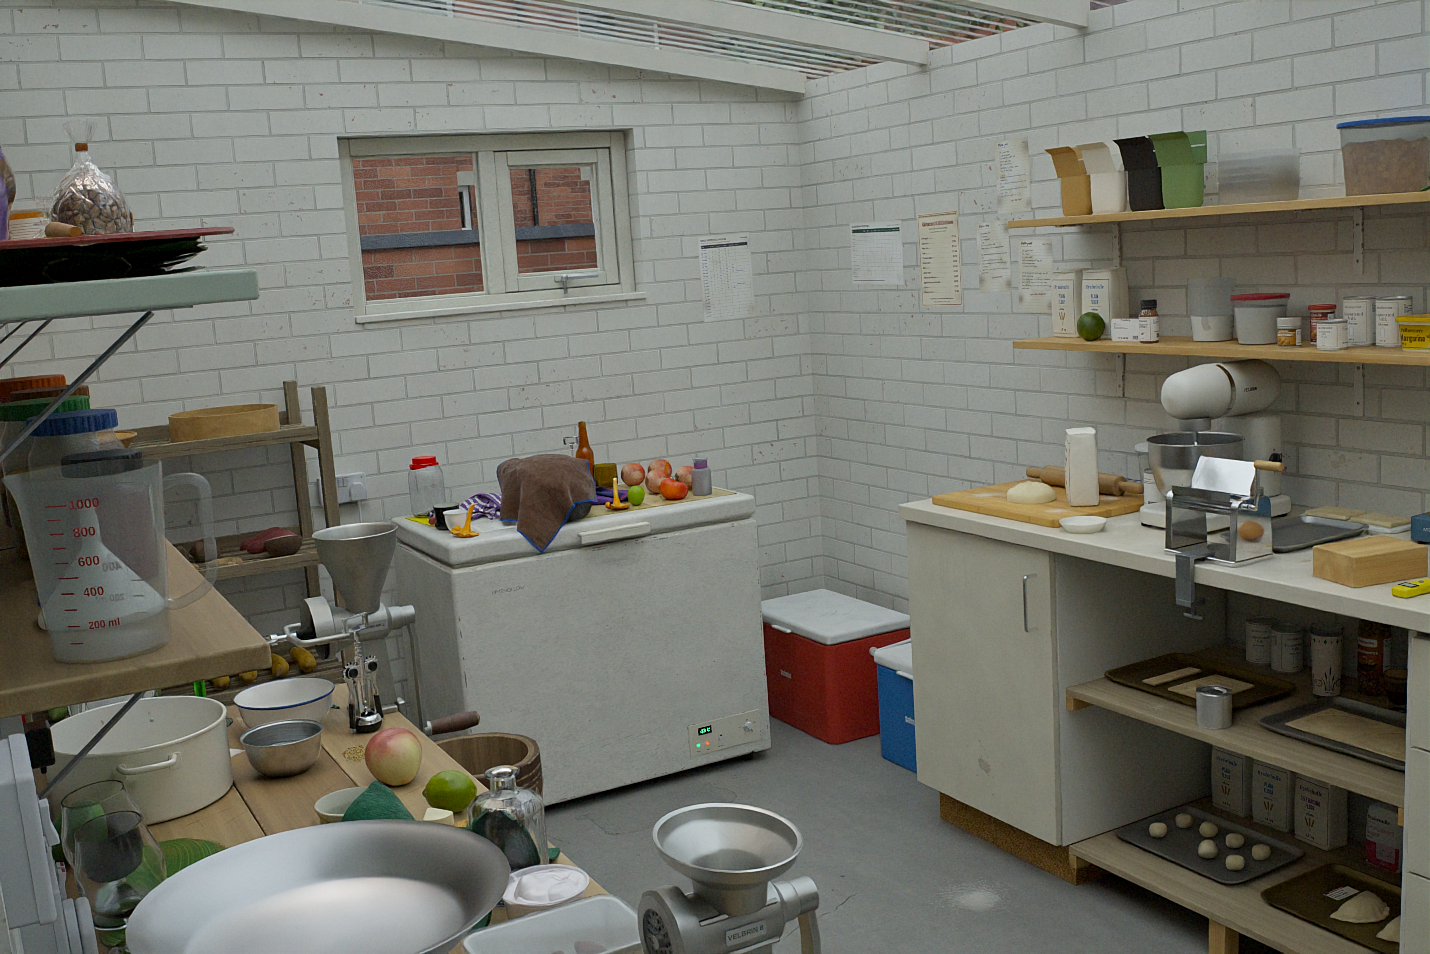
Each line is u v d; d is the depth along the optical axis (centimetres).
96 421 147.4
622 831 397.5
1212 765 354.0
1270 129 327.1
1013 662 343.5
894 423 475.8
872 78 460.0
